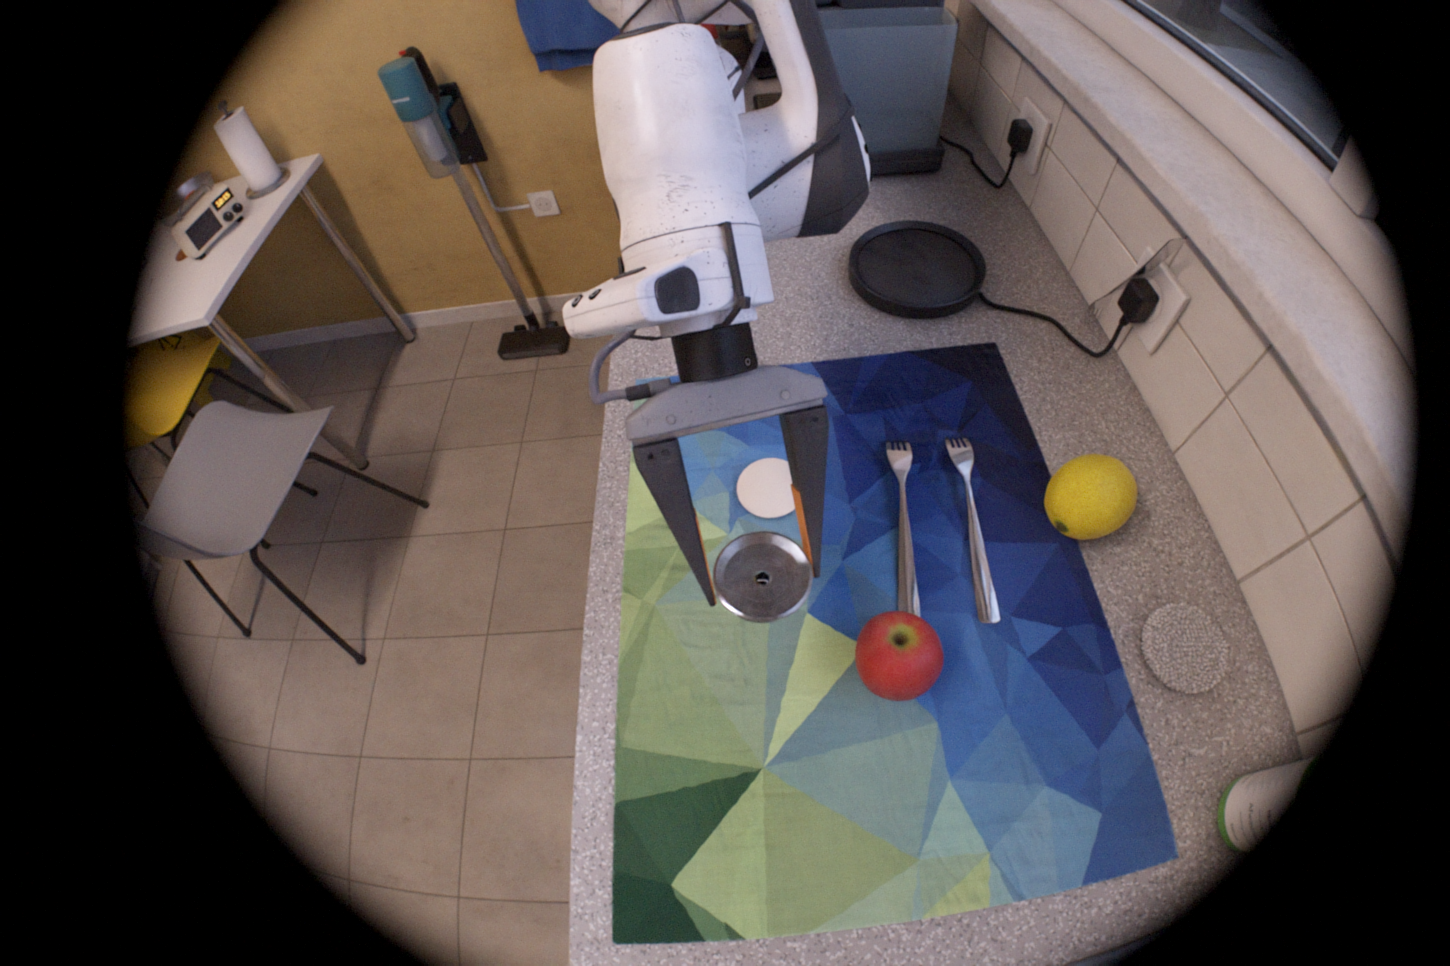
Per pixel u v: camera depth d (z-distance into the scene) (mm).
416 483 1661
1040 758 418
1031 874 370
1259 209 472
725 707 454
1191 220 481
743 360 343
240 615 1416
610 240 1860
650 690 465
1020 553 519
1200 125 566
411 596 1450
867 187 402
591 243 1862
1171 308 543
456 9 1239
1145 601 486
